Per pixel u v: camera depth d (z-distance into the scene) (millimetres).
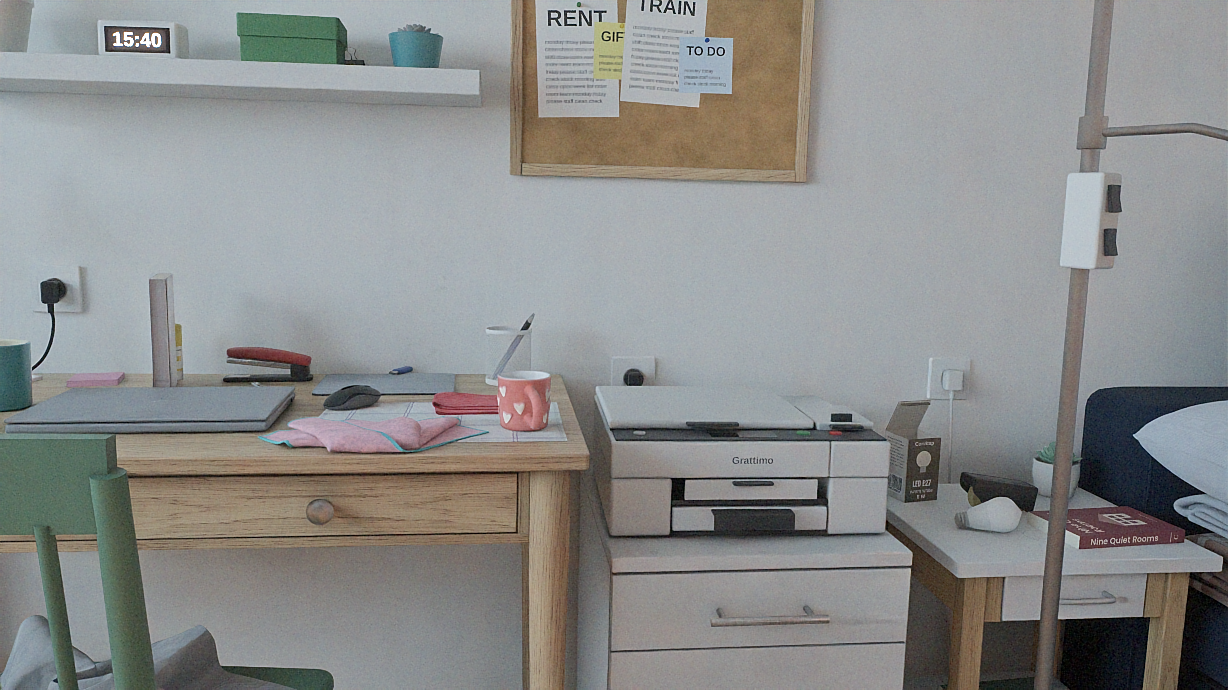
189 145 1700
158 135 1692
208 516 1222
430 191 1759
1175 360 1978
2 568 1766
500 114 1754
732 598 1365
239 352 1657
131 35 1548
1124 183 1911
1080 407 1969
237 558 1813
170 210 1712
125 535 748
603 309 1827
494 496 1261
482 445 1261
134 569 760
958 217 1882
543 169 1755
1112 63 1874
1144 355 1969
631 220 1809
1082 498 1811
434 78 1540
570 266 1808
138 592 767
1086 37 1860
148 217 1709
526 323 1695
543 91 1743
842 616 1388
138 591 767
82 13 1650
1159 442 1648
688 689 1377
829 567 1376
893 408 1922
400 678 1883
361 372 1791
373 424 1296
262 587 1827
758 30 1772
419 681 1889
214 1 1672
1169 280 1952
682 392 1687
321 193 1737
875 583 1387
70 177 1685
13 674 1081
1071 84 1870
